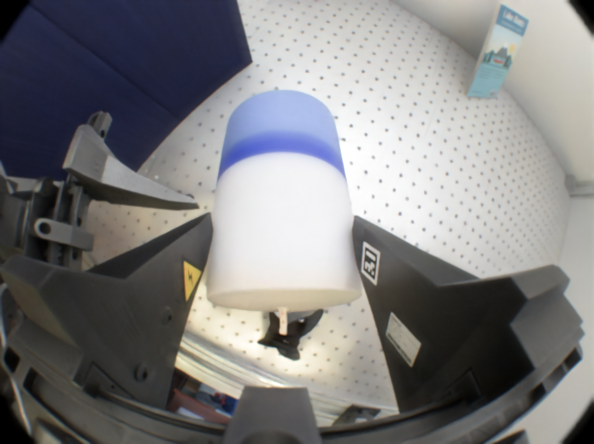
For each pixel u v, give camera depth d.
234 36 0.233
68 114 0.128
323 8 0.316
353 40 0.321
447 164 0.332
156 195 0.103
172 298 0.065
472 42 0.290
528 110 0.321
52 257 0.073
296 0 0.314
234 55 0.271
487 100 0.331
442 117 0.329
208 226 0.094
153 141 0.297
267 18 0.315
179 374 0.919
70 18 0.055
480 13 0.207
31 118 0.086
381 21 0.320
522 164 0.338
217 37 0.215
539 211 0.343
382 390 0.344
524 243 0.344
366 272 0.085
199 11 0.158
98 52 0.109
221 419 0.811
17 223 0.057
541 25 0.116
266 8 0.314
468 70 0.327
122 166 0.097
